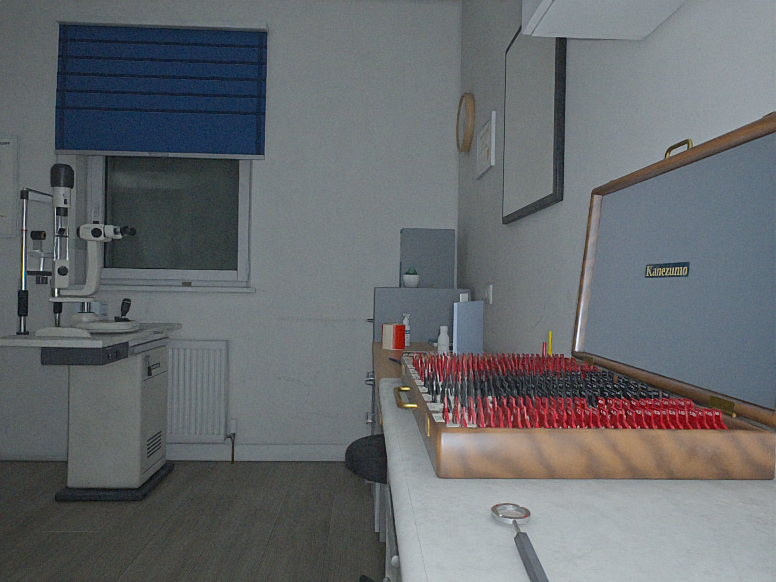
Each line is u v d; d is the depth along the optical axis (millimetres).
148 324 2809
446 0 3122
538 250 1660
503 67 2136
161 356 2782
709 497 499
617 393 698
